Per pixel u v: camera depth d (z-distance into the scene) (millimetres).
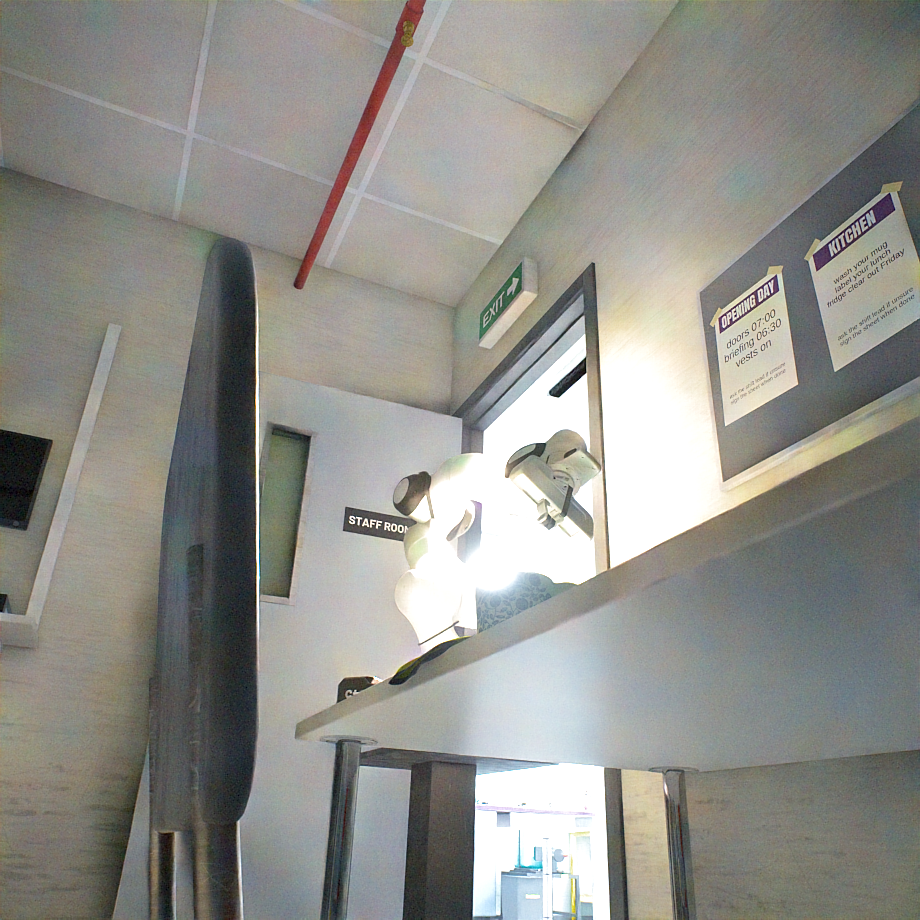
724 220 1765
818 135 1542
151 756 537
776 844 1276
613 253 2210
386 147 2664
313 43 2329
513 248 2934
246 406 292
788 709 837
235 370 296
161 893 505
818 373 1384
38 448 2402
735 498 1539
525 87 2436
